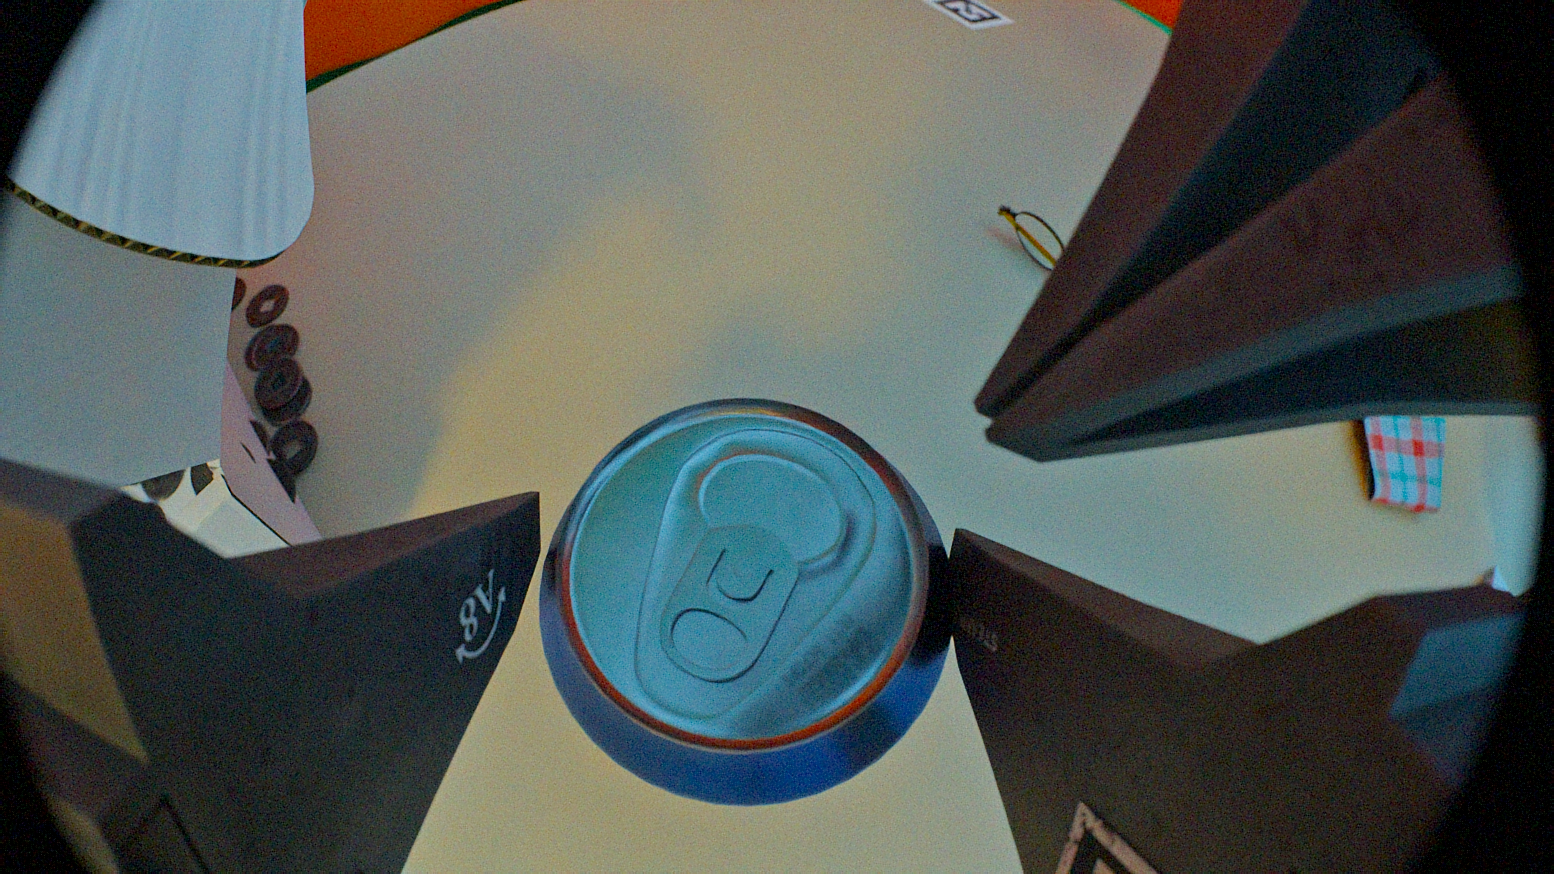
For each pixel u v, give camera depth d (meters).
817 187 0.357
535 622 0.237
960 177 0.372
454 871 0.189
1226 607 0.251
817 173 0.363
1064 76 0.457
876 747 0.090
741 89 0.402
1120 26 0.540
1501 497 0.294
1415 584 0.258
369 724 0.060
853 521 0.095
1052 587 0.076
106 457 0.102
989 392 0.066
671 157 0.363
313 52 0.401
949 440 0.284
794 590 0.090
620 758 0.091
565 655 0.092
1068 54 0.481
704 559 0.091
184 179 0.062
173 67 0.058
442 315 0.301
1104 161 0.400
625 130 0.375
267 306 0.301
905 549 0.092
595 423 0.278
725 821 0.207
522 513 0.097
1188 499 0.277
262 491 0.187
